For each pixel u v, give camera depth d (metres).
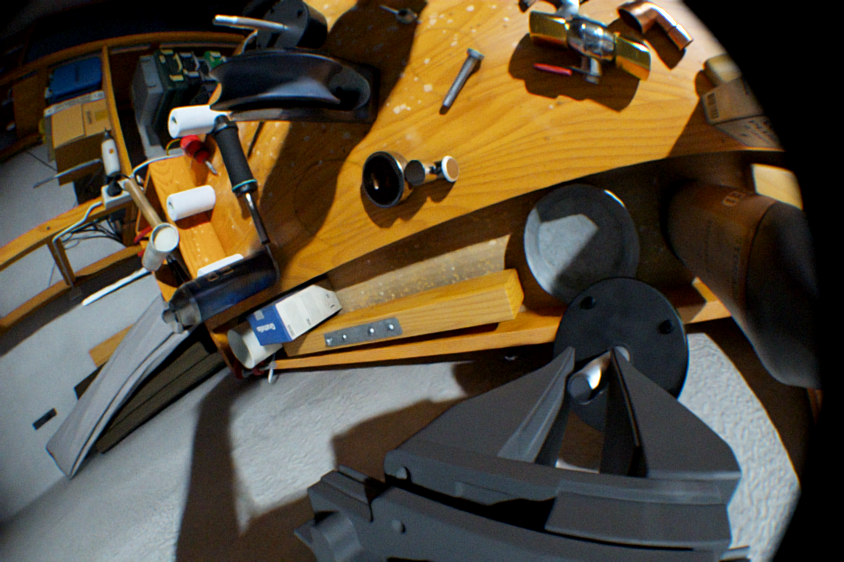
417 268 0.326
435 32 0.138
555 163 0.152
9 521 0.398
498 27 0.109
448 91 0.162
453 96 0.164
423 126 0.197
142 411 0.807
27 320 0.652
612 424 0.058
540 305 0.254
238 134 0.323
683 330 0.072
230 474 0.319
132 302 0.990
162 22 0.614
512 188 0.183
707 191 0.061
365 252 0.303
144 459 0.500
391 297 0.370
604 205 0.166
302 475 0.268
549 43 0.088
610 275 0.190
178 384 0.892
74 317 0.809
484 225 0.253
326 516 0.050
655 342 0.085
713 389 0.092
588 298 0.114
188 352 0.969
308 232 0.339
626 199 0.152
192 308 0.322
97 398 0.689
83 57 0.403
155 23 0.589
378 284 0.373
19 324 0.623
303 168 0.294
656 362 0.084
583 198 0.177
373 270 0.367
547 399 0.057
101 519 0.307
